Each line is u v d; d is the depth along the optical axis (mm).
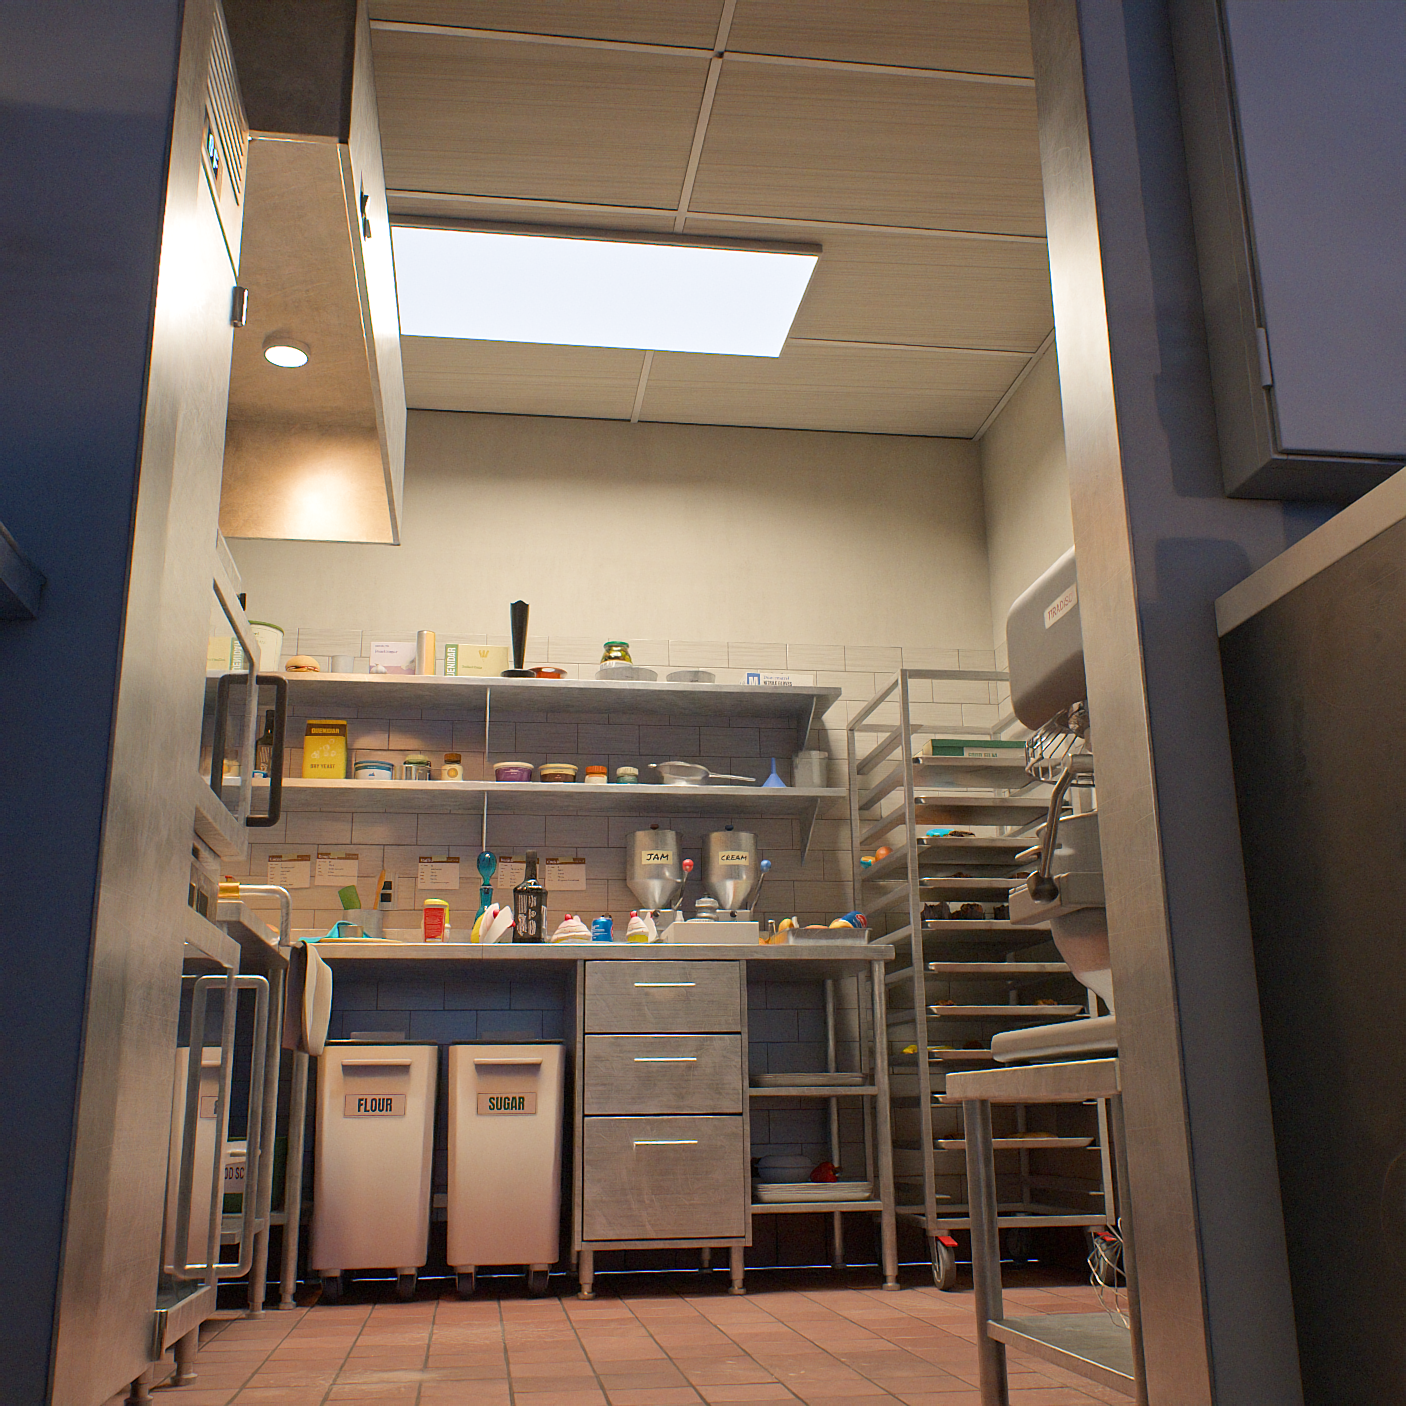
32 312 1370
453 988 4637
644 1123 3924
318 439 4219
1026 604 2065
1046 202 1708
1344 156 1501
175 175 1451
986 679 4393
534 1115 3935
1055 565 1980
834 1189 4018
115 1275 1683
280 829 4691
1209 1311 1282
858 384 4998
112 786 1268
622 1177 3879
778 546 5197
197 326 2004
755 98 3585
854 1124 4703
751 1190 4072
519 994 4661
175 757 1935
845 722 5059
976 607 5245
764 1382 2606
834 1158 4587
